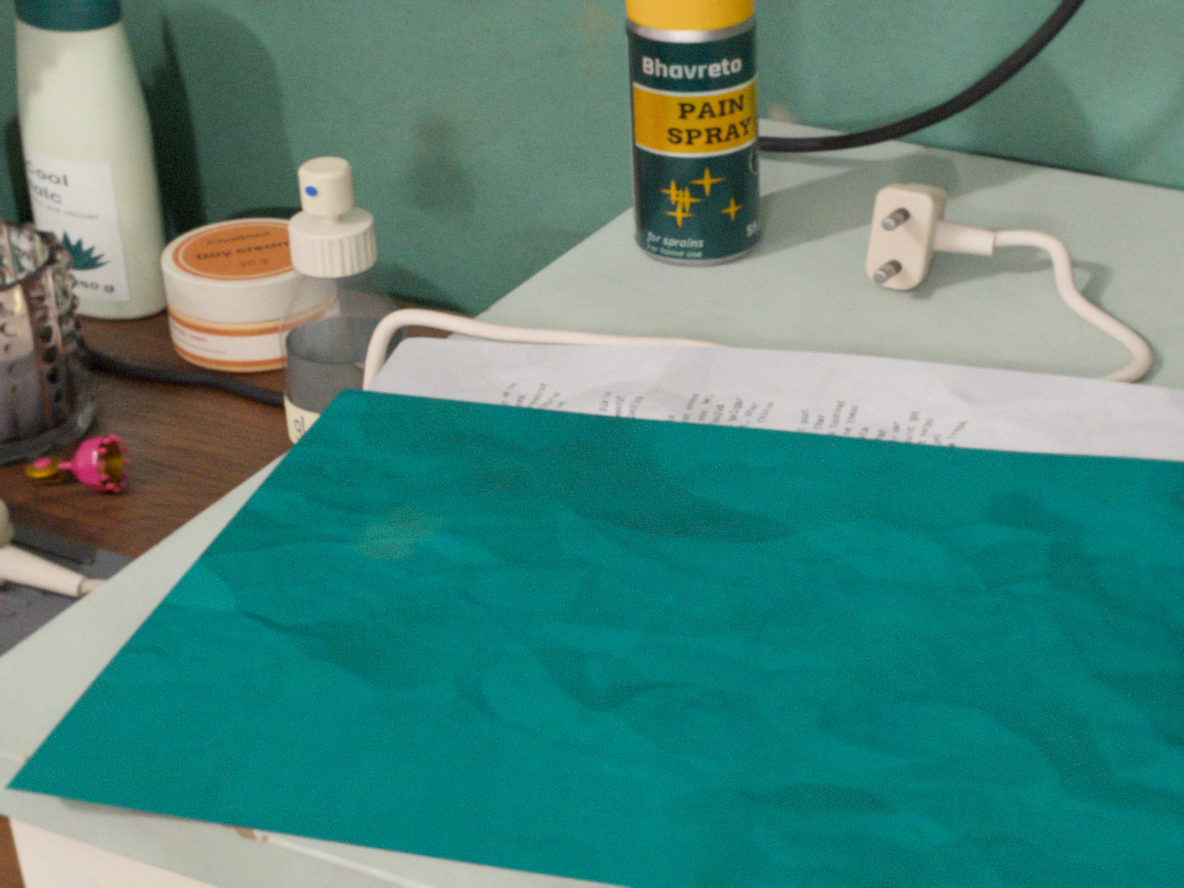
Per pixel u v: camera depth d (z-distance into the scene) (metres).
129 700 0.697
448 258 1.145
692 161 0.883
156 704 0.695
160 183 1.200
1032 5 0.956
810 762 0.665
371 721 0.686
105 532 0.992
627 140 1.070
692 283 0.897
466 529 0.765
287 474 0.795
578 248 0.923
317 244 0.929
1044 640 0.706
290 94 1.138
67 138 1.092
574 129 1.079
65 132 1.091
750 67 0.875
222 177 1.181
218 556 0.757
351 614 0.729
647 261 0.912
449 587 0.739
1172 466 0.770
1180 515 0.748
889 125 0.946
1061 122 0.975
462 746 0.675
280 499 0.783
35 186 1.122
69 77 1.078
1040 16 0.957
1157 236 0.917
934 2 0.974
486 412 0.823
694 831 0.643
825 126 1.024
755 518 0.765
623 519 0.767
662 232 0.901
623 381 0.834
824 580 0.736
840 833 0.640
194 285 1.076
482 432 0.813
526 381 0.840
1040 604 0.720
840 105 1.016
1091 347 0.849
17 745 0.683
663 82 0.869
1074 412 0.802
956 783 0.655
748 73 0.875
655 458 0.796
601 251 0.920
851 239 0.922
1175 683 0.687
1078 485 0.766
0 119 1.226
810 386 0.821
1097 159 0.977
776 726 0.678
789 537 0.756
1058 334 0.857
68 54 1.074
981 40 0.973
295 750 0.676
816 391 0.819
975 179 0.962
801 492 0.776
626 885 0.626
